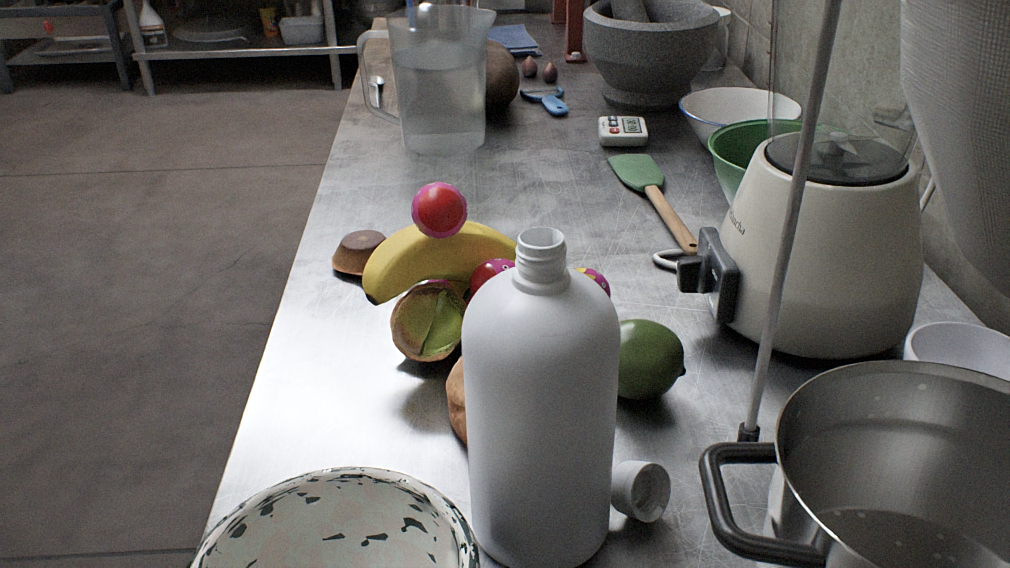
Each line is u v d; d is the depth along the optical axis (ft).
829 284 2.142
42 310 7.479
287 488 1.645
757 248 2.227
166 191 9.594
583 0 4.610
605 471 1.628
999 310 2.466
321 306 2.575
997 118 0.948
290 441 2.054
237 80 13.072
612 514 1.833
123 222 8.940
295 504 1.659
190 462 5.779
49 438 6.017
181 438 5.991
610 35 3.766
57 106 12.182
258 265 8.097
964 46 0.951
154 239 8.596
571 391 1.453
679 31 3.681
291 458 2.003
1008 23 0.884
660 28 3.676
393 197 3.230
